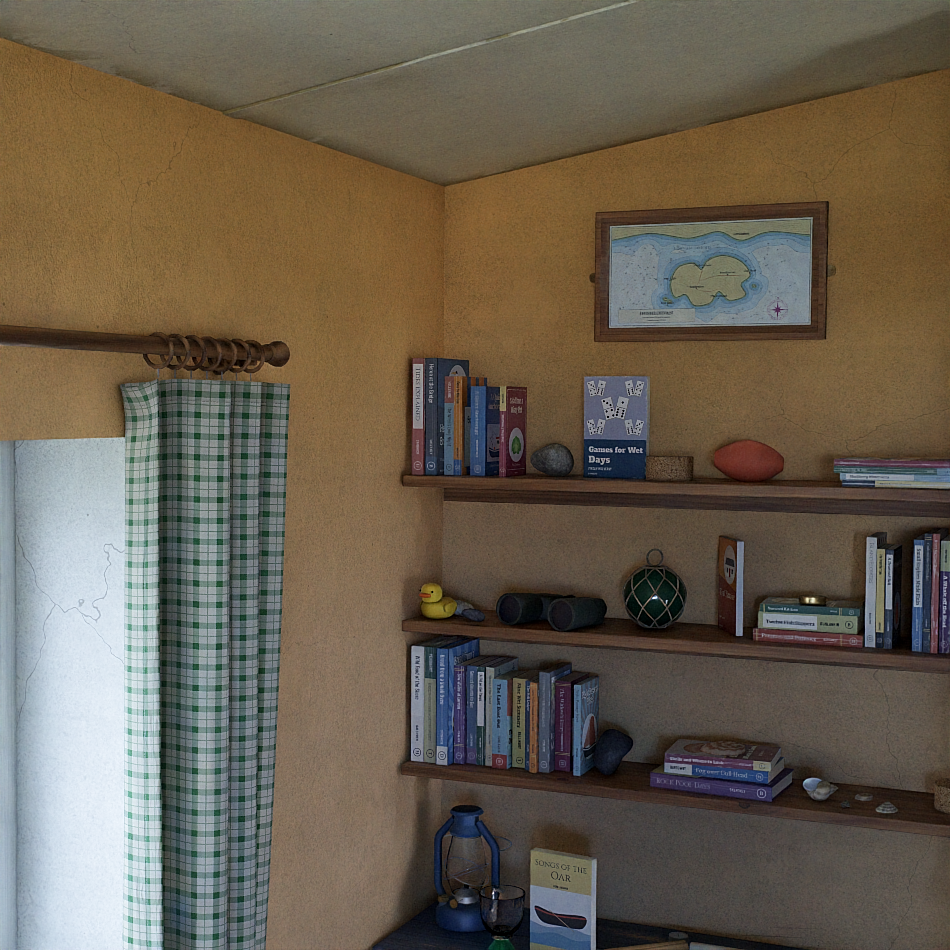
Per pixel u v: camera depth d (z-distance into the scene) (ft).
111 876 7.510
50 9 6.035
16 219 6.389
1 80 6.286
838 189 9.361
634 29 7.389
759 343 9.591
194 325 7.630
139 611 7.013
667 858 9.969
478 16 6.855
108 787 7.496
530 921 9.498
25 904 7.727
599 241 9.919
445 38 7.109
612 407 9.592
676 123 9.496
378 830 9.699
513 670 10.114
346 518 9.189
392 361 9.719
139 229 7.186
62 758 7.599
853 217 9.332
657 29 7.443
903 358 9.248
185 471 7.044
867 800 9.076
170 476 7.096
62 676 7.579
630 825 10.060
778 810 8.932
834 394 9.420
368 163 9.345
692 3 7.110
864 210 9.304
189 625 7.065
